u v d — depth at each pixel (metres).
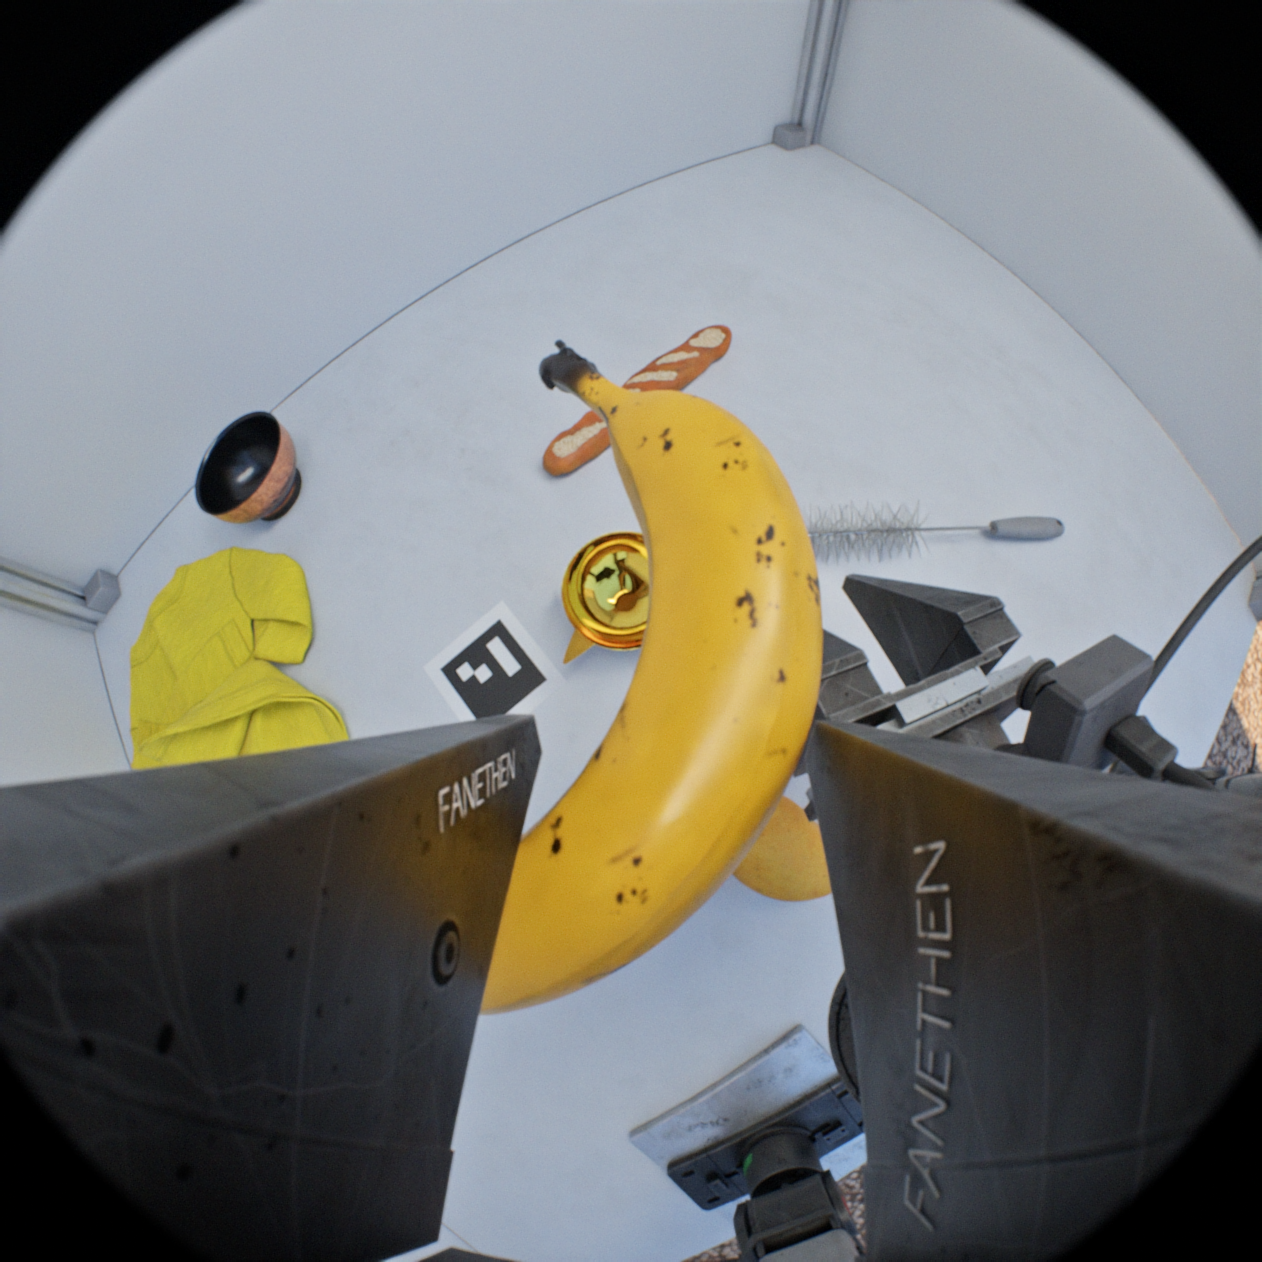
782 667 0.082
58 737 0.337
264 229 0.322
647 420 0.106
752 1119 0.324
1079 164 0.305
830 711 0.168
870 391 0.468
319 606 0.447
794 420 0.462
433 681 0.427
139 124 0.153
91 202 0.174
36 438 0.277
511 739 0.082
